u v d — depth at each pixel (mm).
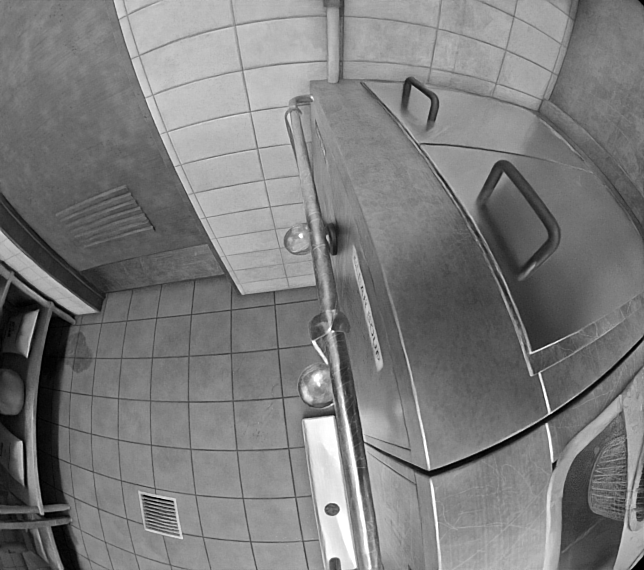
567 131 377
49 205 596
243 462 792
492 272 181
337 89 386
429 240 201
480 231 195
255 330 1067
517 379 139
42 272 738
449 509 101
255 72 395
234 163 583
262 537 629
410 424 148
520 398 132
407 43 355
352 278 309
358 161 258
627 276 164
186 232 904
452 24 300
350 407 156
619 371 121
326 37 347
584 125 327
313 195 256
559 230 148
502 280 172
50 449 683
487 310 168
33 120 329
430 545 96
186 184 605
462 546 84
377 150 270
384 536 222
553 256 180
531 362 140
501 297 172
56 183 541
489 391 138
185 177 586
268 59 375
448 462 118
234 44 334
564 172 264
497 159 259
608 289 158
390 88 374
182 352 1017
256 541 617
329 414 888
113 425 823
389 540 197
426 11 284
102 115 438
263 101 456
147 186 686
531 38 271
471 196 218
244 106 458
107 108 428
